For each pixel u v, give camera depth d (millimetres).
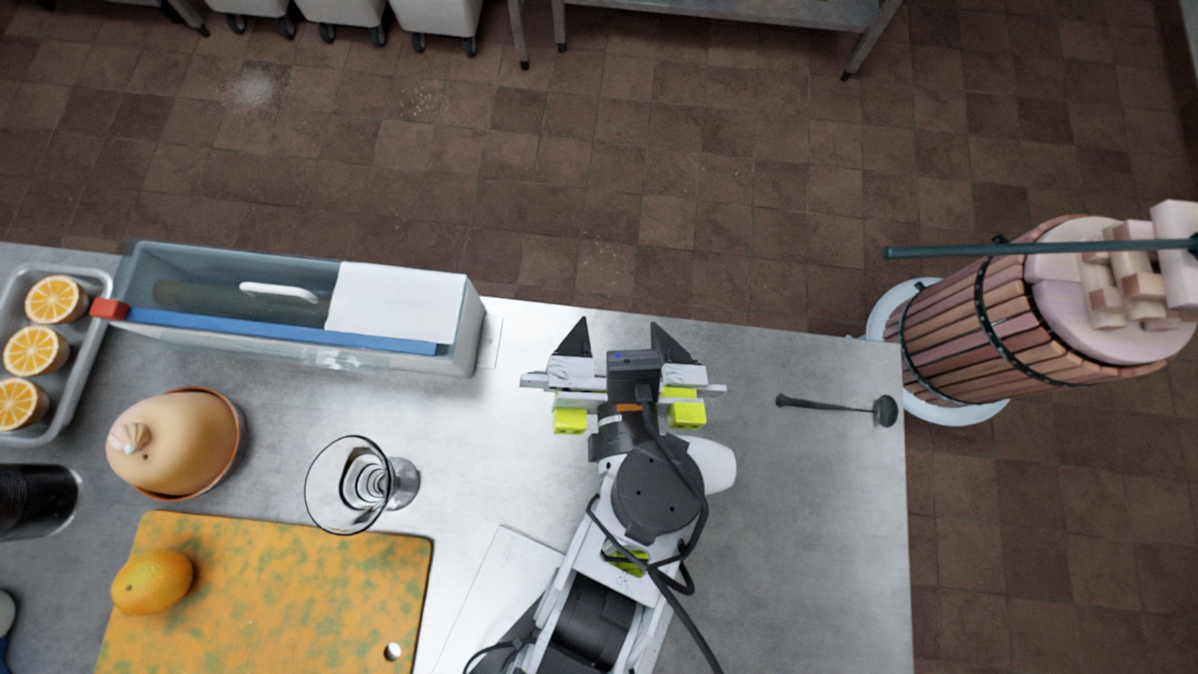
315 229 1803
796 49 2020
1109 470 1613
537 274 1766
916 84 1982
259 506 711
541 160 1882
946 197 1857
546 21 2045
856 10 1796
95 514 706
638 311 1735
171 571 630
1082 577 1532
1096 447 1631
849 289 1762
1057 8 2084
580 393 459
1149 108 1963
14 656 661
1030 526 1568
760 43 2026
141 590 607
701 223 1822
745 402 754
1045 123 1942
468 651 659
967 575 1530
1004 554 1546
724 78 1982
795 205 1843
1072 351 1256
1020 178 1880
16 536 650
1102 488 1598
